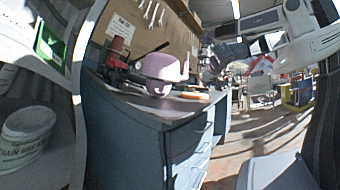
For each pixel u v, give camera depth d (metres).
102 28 0.575
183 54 1.581
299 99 1.208
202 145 0.223
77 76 0.138
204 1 2.167
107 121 0.120
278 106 1.867
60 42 0.197
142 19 0.966
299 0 0.329
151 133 0.125
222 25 0.702
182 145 0.139
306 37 0.228
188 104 0.333
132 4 0.878
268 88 2.569
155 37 1.092
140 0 0.978
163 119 0.152
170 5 1.485
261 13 0.487
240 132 0.929
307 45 0.216
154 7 1.163
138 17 0.922
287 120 0.800
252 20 0.508
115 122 0.130
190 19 1.849
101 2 0.309
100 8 0.302
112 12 0.677
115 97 0.195
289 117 0.887
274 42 0.482
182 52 1.565
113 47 0.477
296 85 1.680
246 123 1.292
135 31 0.859
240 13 2.533
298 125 0.399
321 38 0.198
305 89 1.230
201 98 0.459
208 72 0.394
